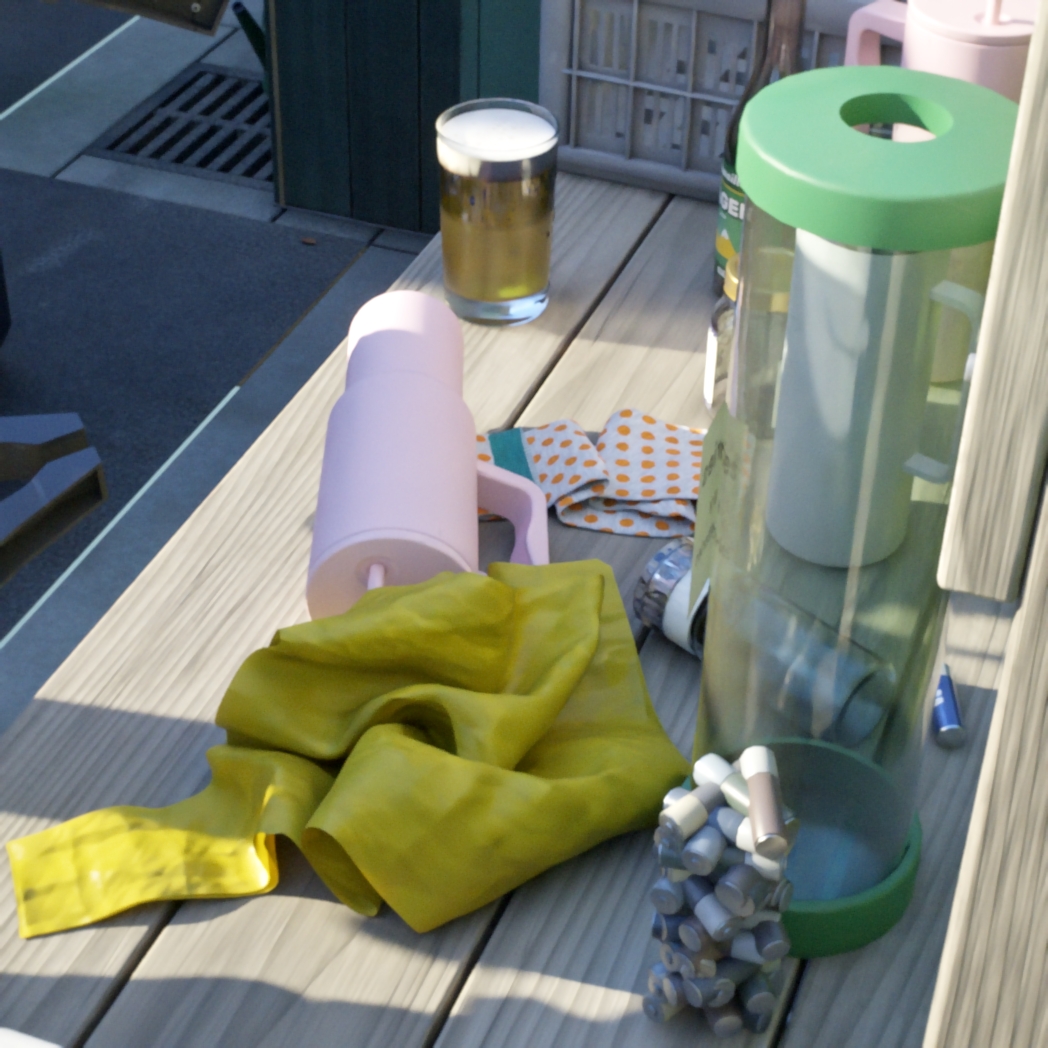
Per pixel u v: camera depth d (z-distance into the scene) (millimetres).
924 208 681
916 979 886
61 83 3627
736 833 786
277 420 1227
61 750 992
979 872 605
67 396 2812
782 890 807
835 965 892
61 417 840
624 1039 857
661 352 1298
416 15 2985
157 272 3091
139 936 897
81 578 2489
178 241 3169
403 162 3134
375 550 998
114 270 3093
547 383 1266
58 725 1006
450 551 1003
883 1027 865
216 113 3543
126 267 3101
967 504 535
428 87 3047
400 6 2985
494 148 1255
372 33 3027
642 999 855
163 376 2857
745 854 789
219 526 1140
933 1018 648
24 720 1009
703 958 816
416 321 1153
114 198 3280
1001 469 526
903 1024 866
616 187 1479
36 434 834
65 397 2809
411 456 1044
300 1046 851
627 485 1158
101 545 2543
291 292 3050
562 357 1309
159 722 1009
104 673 1038
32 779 975
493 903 918
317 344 2934
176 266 3107
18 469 847
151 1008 865
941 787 983
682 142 1443
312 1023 860
